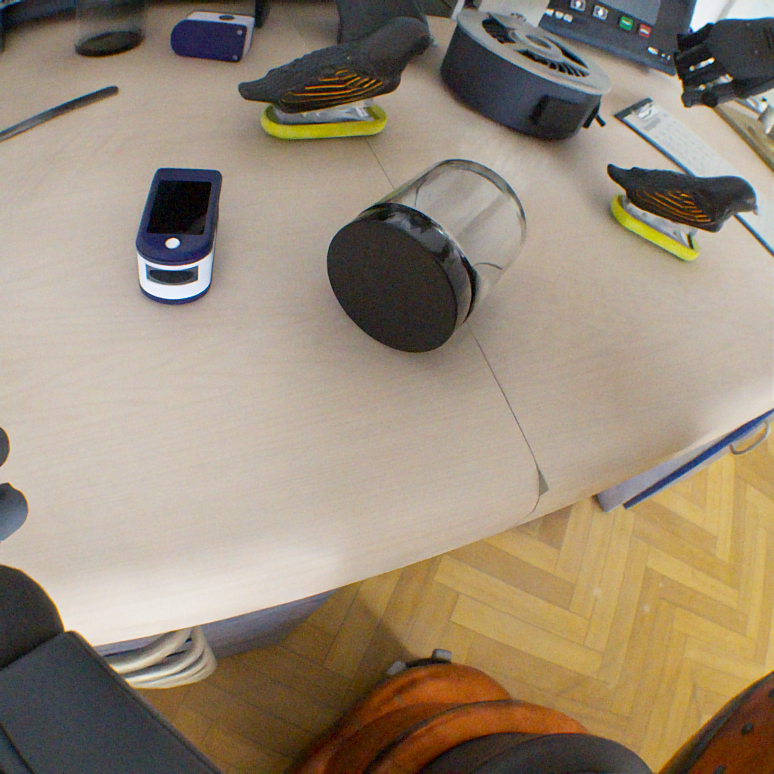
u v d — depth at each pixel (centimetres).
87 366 19.1
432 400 22.9
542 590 121.9
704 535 144.3
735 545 146.1
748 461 167.4
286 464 19.6
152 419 18.9
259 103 31.0
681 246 34.6
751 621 132.8
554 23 53.6
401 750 53.3
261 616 46.5
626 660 117.2
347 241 20.5
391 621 109.0
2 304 19.1
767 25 23.2
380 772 51.2
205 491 18.2
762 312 36.9
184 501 17.8
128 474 17.6
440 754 53.8
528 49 34.8
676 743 106.9
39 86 27.3
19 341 18.6
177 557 16.7
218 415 19.8
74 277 20.9
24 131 24.7
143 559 16.3
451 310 19.9
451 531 21.2
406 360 23.6
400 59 26.8
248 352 21.5
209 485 18.3
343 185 28.6
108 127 26.5
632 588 128.5
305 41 37.9
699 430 28.3
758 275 40.2
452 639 110.2
